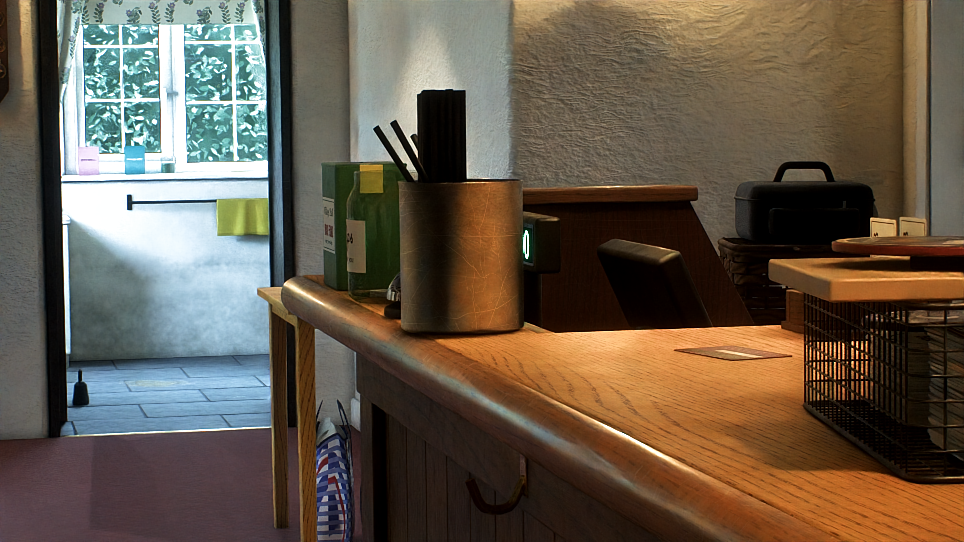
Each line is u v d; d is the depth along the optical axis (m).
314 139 9.351
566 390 1.542
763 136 6.815
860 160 6.887
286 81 9.306
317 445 6.740
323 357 9.418
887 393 1.372
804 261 1.277
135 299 12.023
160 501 7.688
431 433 2.205
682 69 6.747
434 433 2.191
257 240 12.139
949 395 1.221
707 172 6.786
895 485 1.150
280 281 9.464
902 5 6.885
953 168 6.718
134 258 12.009
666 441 1.307
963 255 1.183
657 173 6.753
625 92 6.715
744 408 1.442
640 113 6.729
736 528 1.091
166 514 7.442
